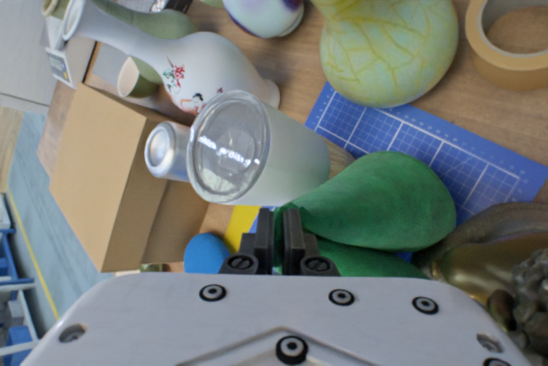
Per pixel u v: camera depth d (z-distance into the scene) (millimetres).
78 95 551
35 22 1142
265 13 397
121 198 397
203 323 60
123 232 416
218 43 351
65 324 59
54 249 3326
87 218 454
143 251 452
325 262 112
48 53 1049
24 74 1181
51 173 1065
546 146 263
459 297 69
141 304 65
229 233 489
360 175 208
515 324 91
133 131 397
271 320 61
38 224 3803
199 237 486
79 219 474
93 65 947
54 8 391
